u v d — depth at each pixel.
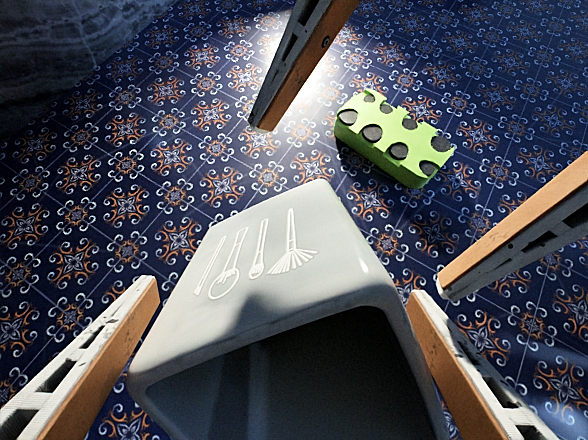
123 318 0.077
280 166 0.325
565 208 0.064
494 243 0.074
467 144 0.338
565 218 0.070
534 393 0.241
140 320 0.085
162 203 0.306
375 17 0.425
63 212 0.301
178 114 0.353
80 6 0.332
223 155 0.330
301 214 0.117
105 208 0.304
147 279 0.092
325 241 0.089
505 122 0.351
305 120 0.350
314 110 0.356
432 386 0.079
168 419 0.081
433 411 0.083
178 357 0.071
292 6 0.434
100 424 0.231
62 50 0.338
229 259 0.108
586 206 0.068
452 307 0.267
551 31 0.416
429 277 0.278
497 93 0.369
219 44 0.401
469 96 0.367
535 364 0.249
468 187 0.316
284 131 0.344
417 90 0.370
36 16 0.302
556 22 0.424
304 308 0.066
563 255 0.287
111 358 0.071
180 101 0.361
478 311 0.266
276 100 0.089
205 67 0.383
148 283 0.091
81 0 0.330
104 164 0.324
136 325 0.083
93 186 0.314
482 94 0.368
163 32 0.409
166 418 0.081
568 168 0.072
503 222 0.079
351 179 0.319
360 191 0.313
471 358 0.074
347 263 0.073
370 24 0.419
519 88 0.373
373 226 0.298
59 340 0.254
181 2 0.435
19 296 0.268
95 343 0.068
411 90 0.370
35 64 0.323
